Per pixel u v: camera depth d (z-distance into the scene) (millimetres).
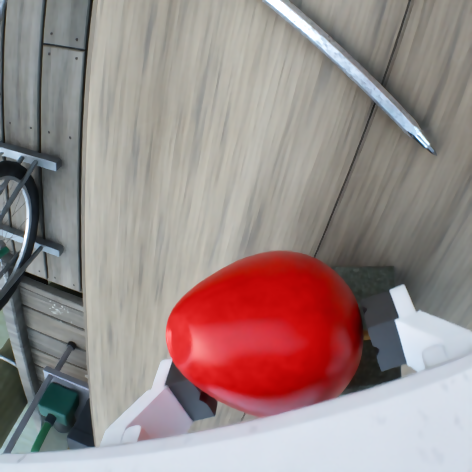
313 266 128
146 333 283
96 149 213
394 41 155
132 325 281
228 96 184
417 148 177
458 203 186
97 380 332
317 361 113
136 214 230
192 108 191
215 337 114
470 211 186
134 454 98
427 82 161
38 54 1105
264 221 215
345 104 175
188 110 192
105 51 183
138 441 105
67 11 1019
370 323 121
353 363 121
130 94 193
